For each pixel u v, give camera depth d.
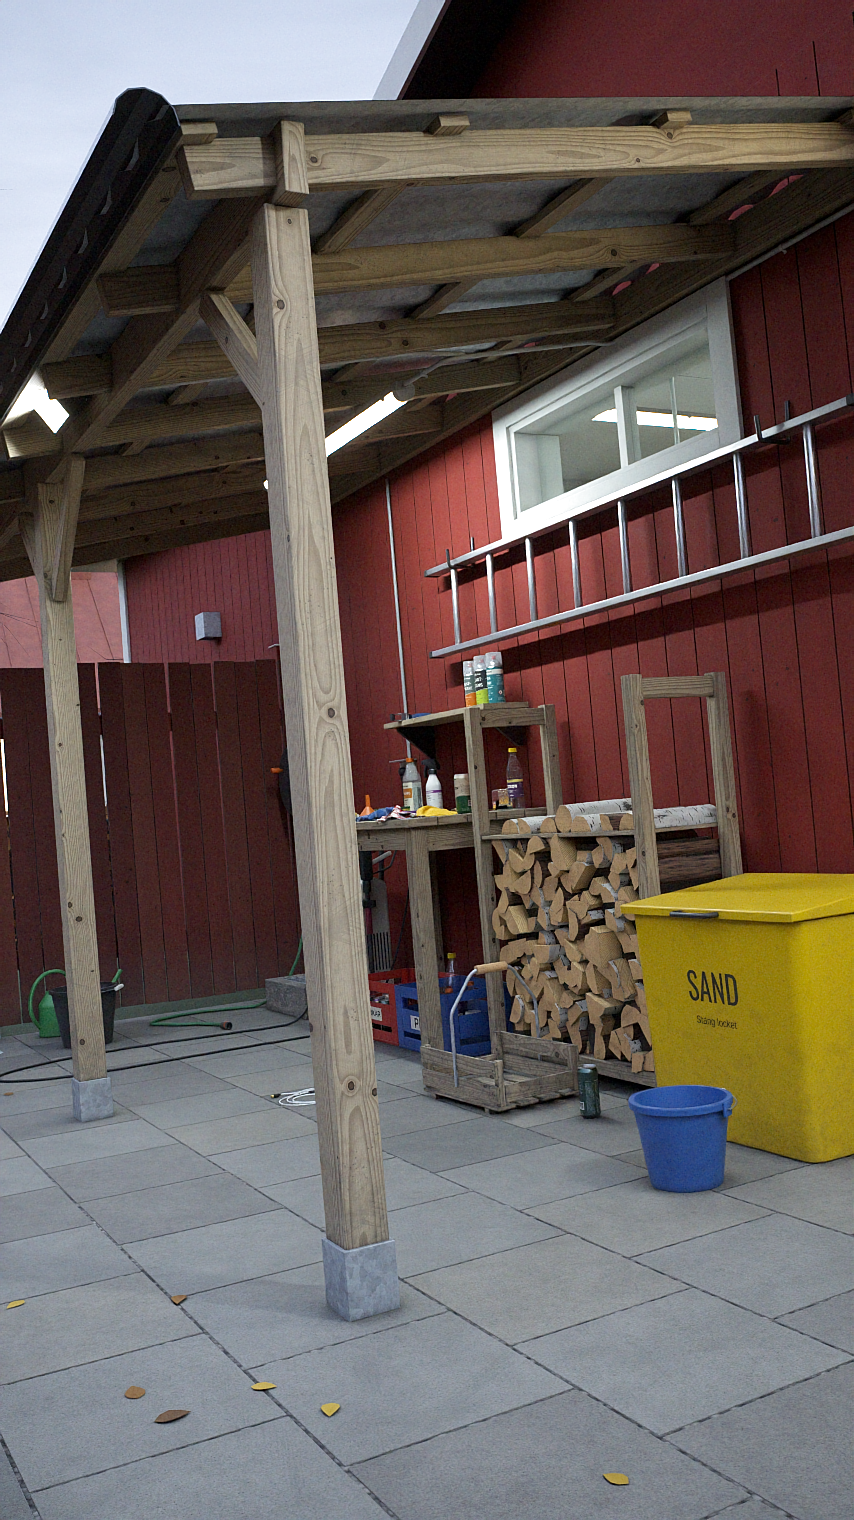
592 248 3.474
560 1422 1.874
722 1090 3.008
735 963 3.198
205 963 6.499
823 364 3.521
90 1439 1.932
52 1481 1.810
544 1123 3.632
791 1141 3.076
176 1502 1.730
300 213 2.431
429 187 2.903
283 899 6.721
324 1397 2.019
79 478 3.912
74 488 3.927
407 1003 4.986
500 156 2.638
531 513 4.785
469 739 4.529
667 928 3.421
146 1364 2.196
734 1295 2.290
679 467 3.930
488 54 4.881
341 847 2.380
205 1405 2.021
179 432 4.131
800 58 3.519
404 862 5.889
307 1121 3.883
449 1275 2.509
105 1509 1.724
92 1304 2.499
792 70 3.548
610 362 4.317
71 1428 1.973
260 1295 2.482
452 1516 1.644
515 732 4.927
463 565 5.171
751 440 3.650
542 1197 2.957
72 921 4.139
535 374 4.667
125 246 2.710
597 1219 2.770
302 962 6.745
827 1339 2.073
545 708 4.669
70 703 4.185
